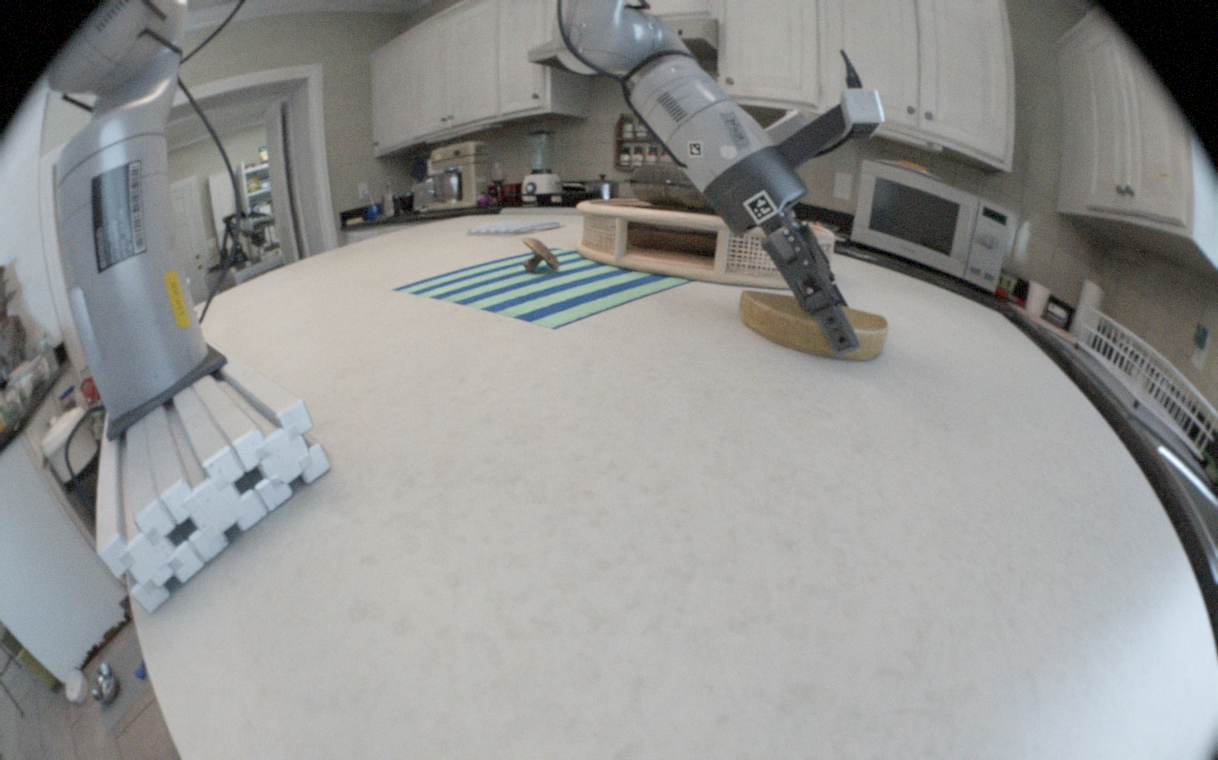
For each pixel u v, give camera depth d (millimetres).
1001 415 240
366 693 98
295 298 495
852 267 708
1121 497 155
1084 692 68
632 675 109
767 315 300
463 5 1138
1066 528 139
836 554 142
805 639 115
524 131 1811
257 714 85
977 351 368
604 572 138
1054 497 161
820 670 106
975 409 243
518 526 154
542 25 1120
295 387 251
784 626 119
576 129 1678
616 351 280
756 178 237
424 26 1293
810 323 278
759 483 174
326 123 1646
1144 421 264
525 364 264
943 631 109
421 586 131
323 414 219
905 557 138
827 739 88
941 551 138
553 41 216
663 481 175
